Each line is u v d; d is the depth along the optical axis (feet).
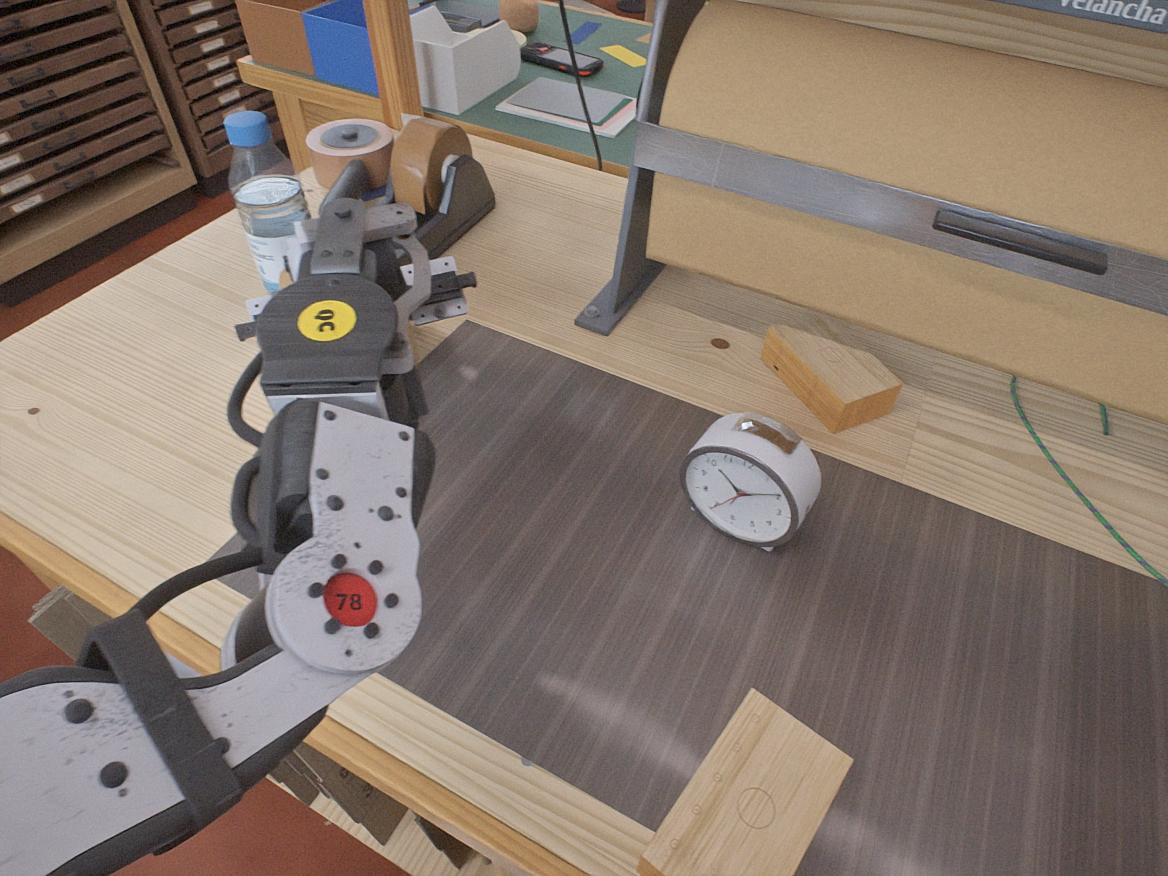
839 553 1.863
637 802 1.423
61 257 7.276
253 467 1.020
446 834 3.228
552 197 3.101
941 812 1.432
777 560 1.839
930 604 1.767
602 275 2.704
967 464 2.107
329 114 4.146
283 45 3.886
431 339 2.400
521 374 2.292
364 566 0.929
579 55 4.184
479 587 1.747
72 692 0.693
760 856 1.246
